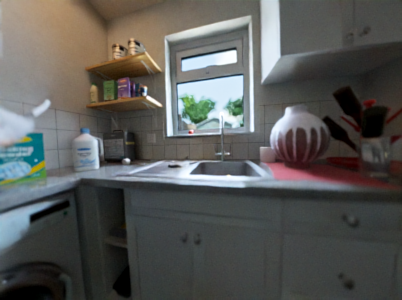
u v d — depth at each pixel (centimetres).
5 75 61.1
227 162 87.6
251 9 91.2
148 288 56.5
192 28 102.2
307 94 86.1
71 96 91.9
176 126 122.8
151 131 115.4
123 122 122.1
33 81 71.8
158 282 55.0
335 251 38.7
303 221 40.4
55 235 48.4
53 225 48.1
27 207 41.0
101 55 115.9
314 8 57.2
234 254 46.4
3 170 46.7
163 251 53.4
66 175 60.6
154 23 109.7
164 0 106.2
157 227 52.6
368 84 75.6
